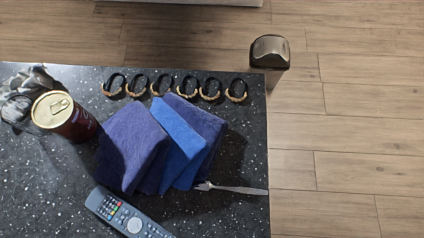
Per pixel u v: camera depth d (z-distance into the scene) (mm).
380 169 1451
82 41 1791
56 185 535
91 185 535
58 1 1929
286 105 1601
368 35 1796
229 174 542
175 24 1842
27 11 1895
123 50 1761
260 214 512
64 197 526
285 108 1593
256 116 590
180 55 1743
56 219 511
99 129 573
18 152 562
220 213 513
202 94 598
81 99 609
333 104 1602
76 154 560
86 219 510
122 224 488
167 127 525
